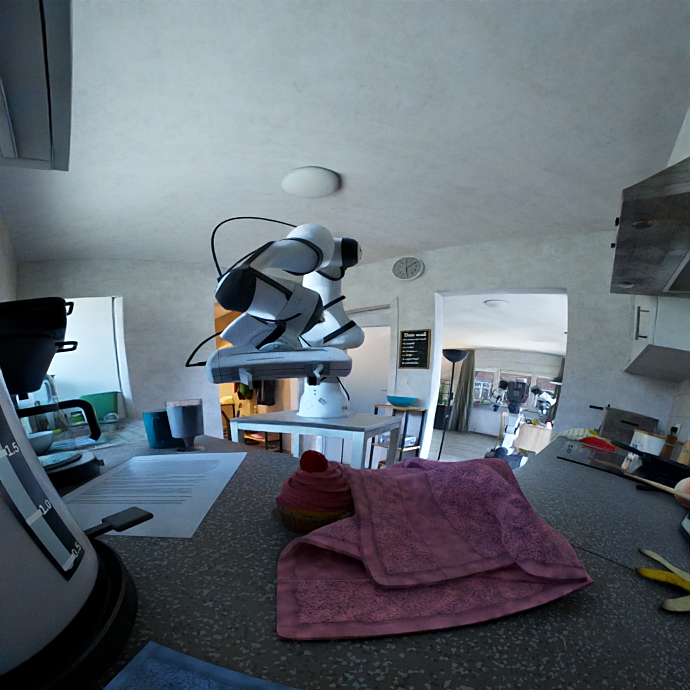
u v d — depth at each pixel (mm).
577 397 1147
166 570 183
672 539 168
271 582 172
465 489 195
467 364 5067
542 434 2873
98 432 396
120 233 913
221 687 98
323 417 856
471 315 2702
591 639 96
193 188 587
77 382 1257
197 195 653
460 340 4412
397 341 1913
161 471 399
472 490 191
